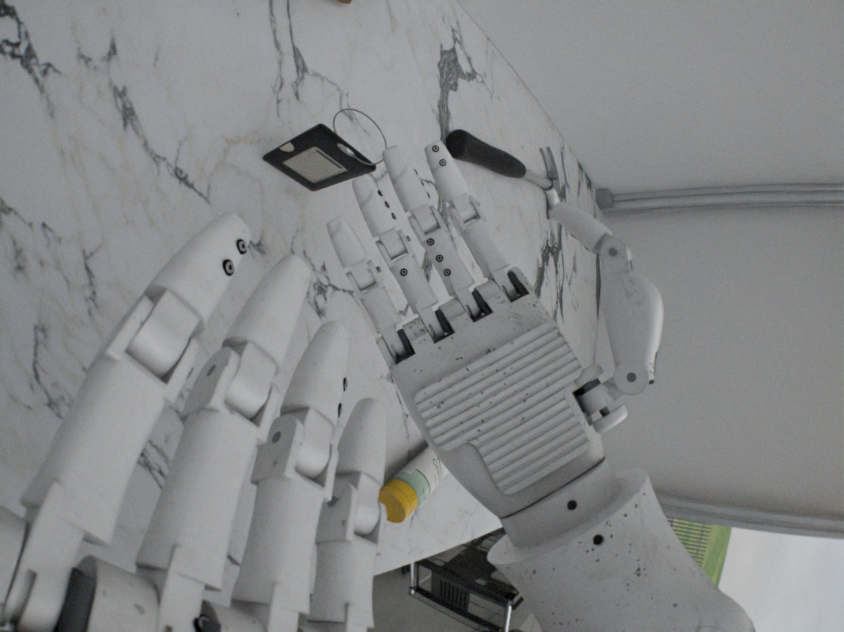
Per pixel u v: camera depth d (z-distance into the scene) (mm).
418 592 1496
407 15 398
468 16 495
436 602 1429
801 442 577
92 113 185
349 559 77
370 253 375
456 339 179
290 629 55
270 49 278
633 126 660
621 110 627
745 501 626
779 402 628
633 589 106
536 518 139
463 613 1355
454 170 189
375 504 93
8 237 155
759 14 325
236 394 72
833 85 360
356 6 341
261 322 83
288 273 96
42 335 174
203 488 56
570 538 123
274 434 83
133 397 51
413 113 413
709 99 522
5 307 156
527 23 489
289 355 312
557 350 166
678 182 797
